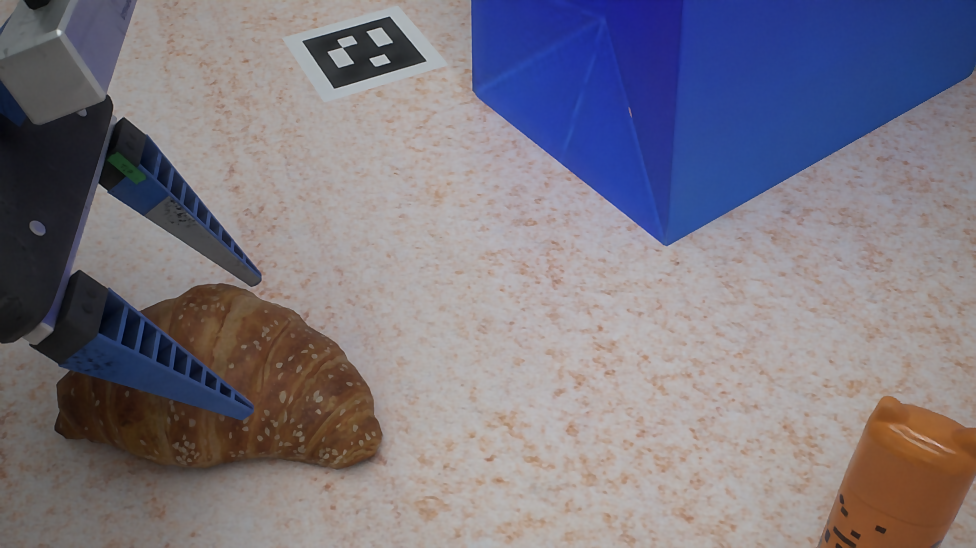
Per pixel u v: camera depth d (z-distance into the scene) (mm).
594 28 521
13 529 408
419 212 537
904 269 492
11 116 340
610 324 474
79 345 335
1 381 465
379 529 401
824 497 403
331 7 692
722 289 487
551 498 408
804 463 415
